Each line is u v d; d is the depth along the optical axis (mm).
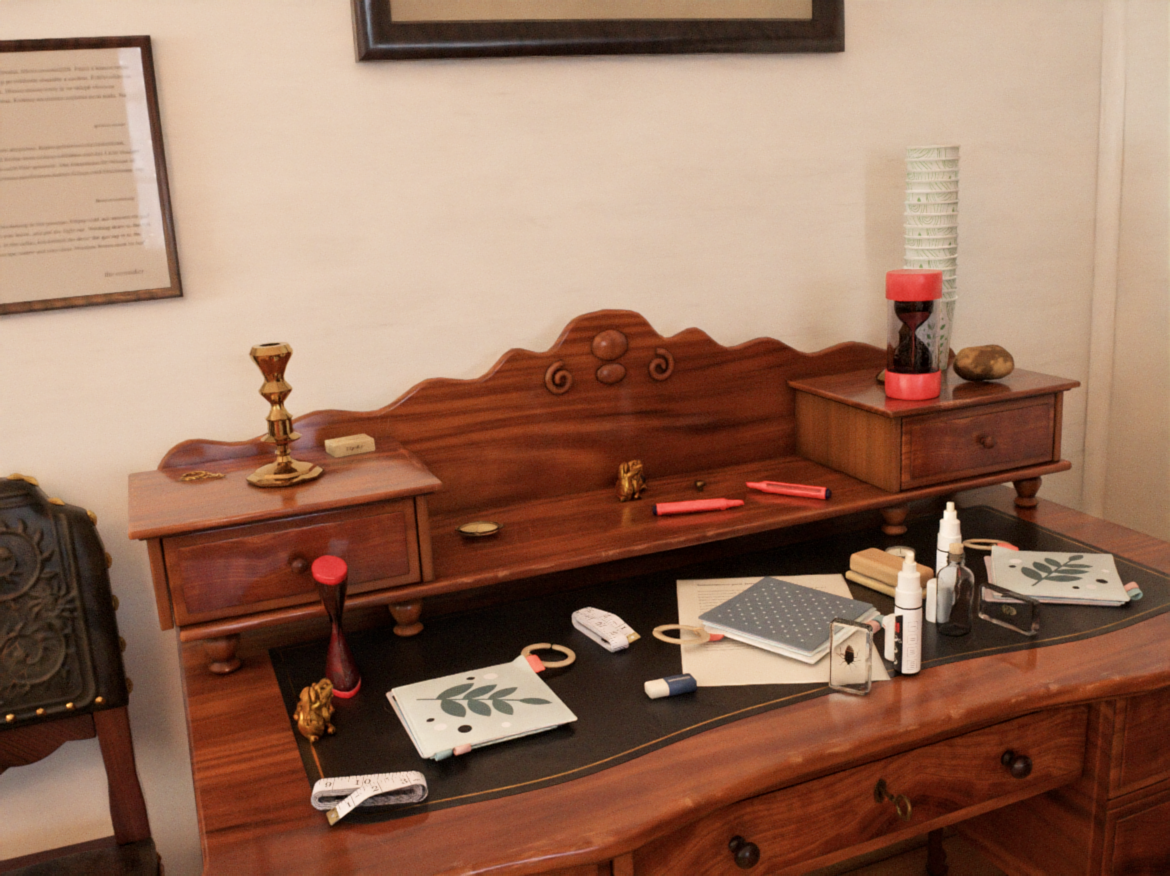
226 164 1403
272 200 1433
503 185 1544
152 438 1437
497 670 1168
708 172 1657
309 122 1430
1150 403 1941
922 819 1105
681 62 1606
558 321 1615
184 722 1529
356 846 895
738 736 1034
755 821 1023
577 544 1363
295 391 1494
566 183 1578
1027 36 1825
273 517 1178
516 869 868
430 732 1046
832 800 1054
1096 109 1911
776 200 1710
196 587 1166
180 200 1391
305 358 1491
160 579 1153
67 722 1363
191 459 1374
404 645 1273
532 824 913
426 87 1477
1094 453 2064
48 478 1399
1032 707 1084
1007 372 1570
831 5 1645
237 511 1167
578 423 1563
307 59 1413
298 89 1417
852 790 1061
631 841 896
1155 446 1943
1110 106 1912
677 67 1605
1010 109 1842
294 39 1402
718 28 1589
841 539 1536
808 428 1664
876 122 1749
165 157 1374
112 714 1373
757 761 989
